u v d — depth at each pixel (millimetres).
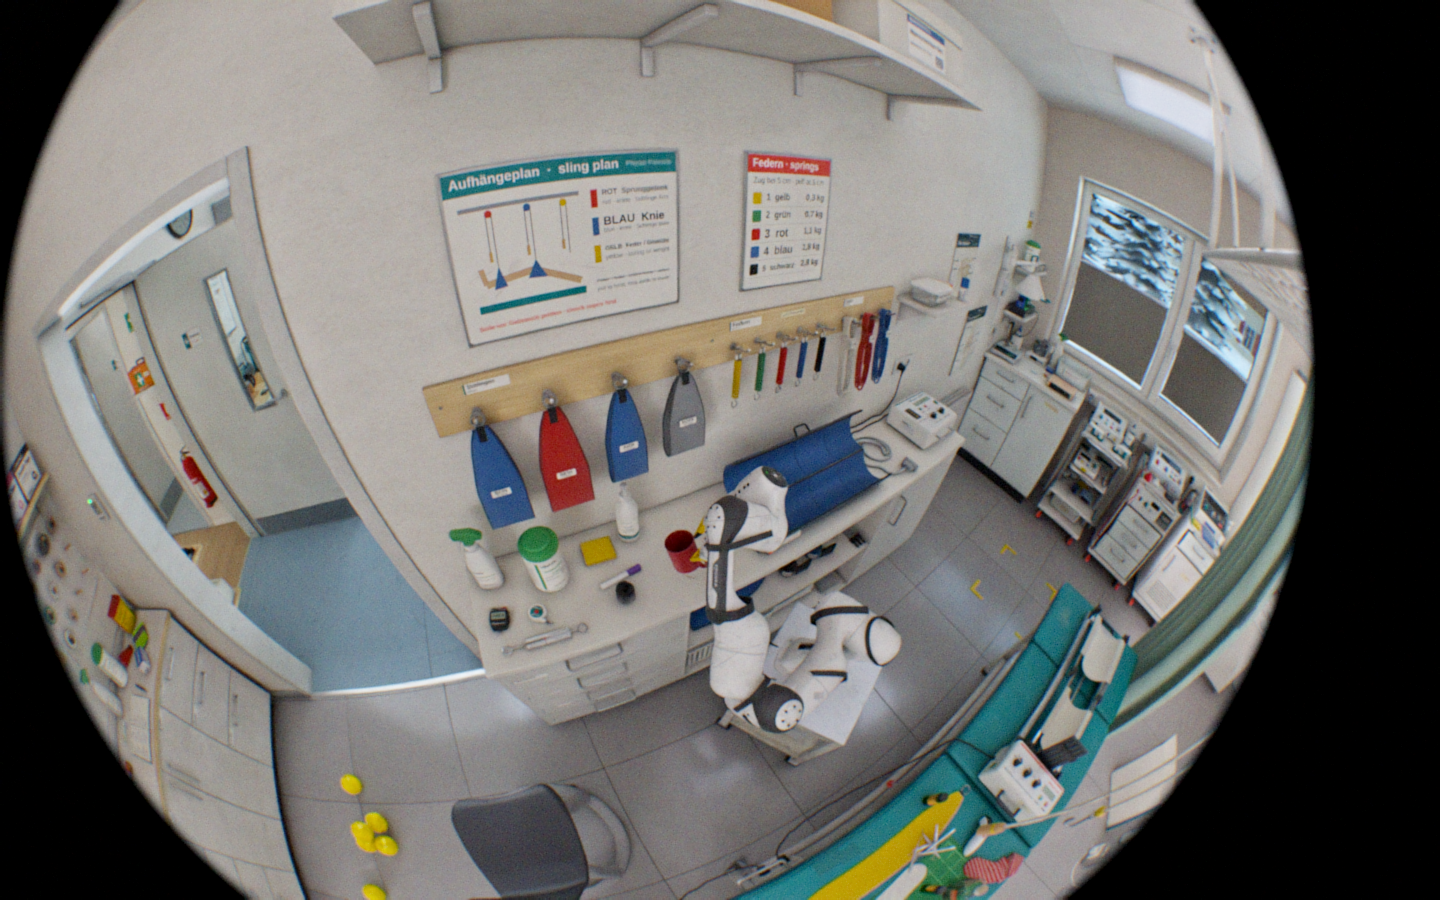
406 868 512
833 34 513
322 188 536
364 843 513
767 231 1007
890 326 1481
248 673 891
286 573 1727
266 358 1545
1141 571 1081
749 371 1238
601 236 838
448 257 720
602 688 1164
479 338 828
